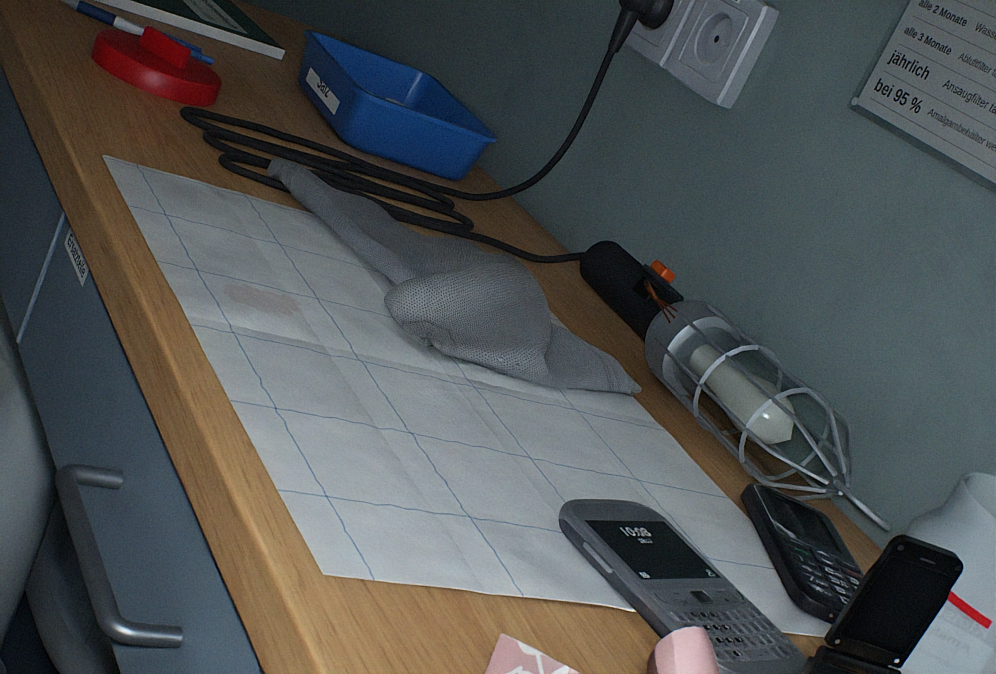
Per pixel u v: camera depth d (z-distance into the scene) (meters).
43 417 0.873
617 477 0.799
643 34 1.177
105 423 0.780
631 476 0.810
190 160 0.987
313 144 1.153
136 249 0.796
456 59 1.453
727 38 1.105
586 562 0.682
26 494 1.353
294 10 1.820
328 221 0.966
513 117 1.342
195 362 0.697
